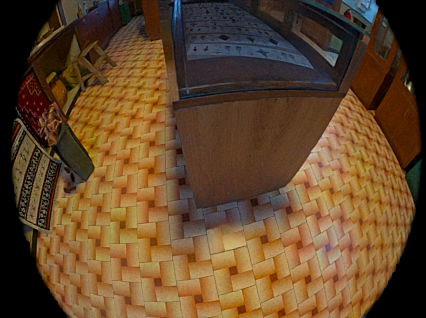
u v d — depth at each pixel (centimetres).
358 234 72.0
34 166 67.4
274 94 34.7
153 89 142.9
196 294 62.1
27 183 56.7
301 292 59.7
